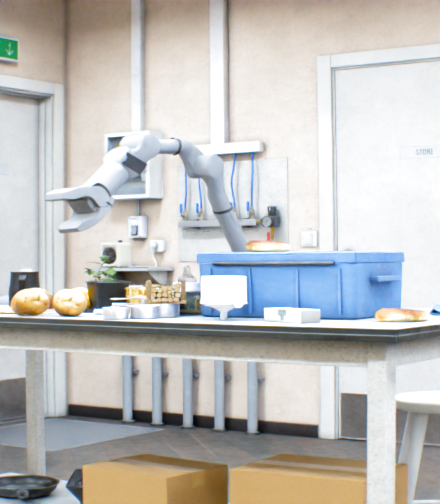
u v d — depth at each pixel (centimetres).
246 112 584.1
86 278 640.4
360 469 257.7
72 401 645.1
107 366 631.5
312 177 562.8
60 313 262.7
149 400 615.5
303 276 245.8
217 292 240.1
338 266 241.7
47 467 480.3
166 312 255.2
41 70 634.5
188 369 592.3
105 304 288.7
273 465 264.4
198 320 243.6
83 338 255.0
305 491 250.4
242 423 581.3
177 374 605.6
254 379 570.8
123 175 258.3
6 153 623.3
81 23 645.4
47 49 638.6
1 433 572.5
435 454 504.7
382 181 542.0
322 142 558.3
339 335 214.7
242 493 258.4
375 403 214.8
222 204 286.8
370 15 546.1
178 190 606.2
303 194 565.4
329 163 556.1
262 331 224.0
